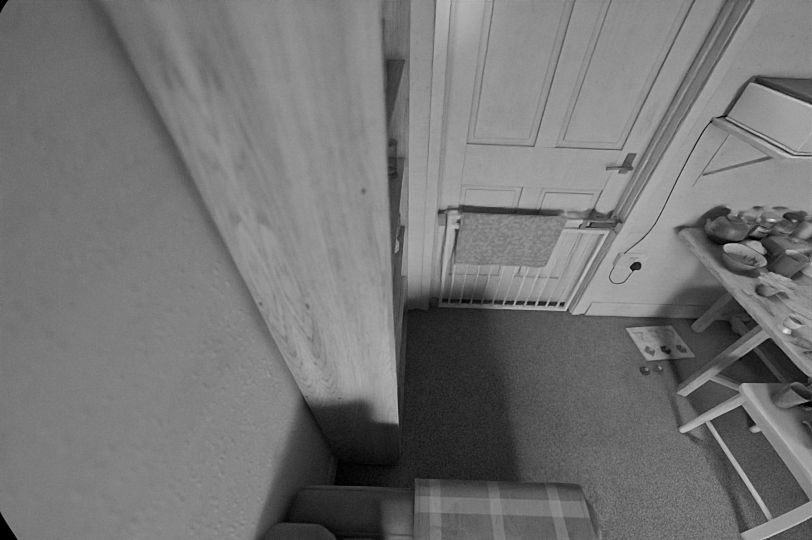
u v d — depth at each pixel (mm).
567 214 1657
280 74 359
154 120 403
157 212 413
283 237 525
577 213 1651
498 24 1113
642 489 1382
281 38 335
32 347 282
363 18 322
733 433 1560
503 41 1147
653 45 1144
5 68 254
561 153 1427
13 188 265
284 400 847
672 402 1664
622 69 1198
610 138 1378
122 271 366
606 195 1567
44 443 293
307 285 605
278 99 378
